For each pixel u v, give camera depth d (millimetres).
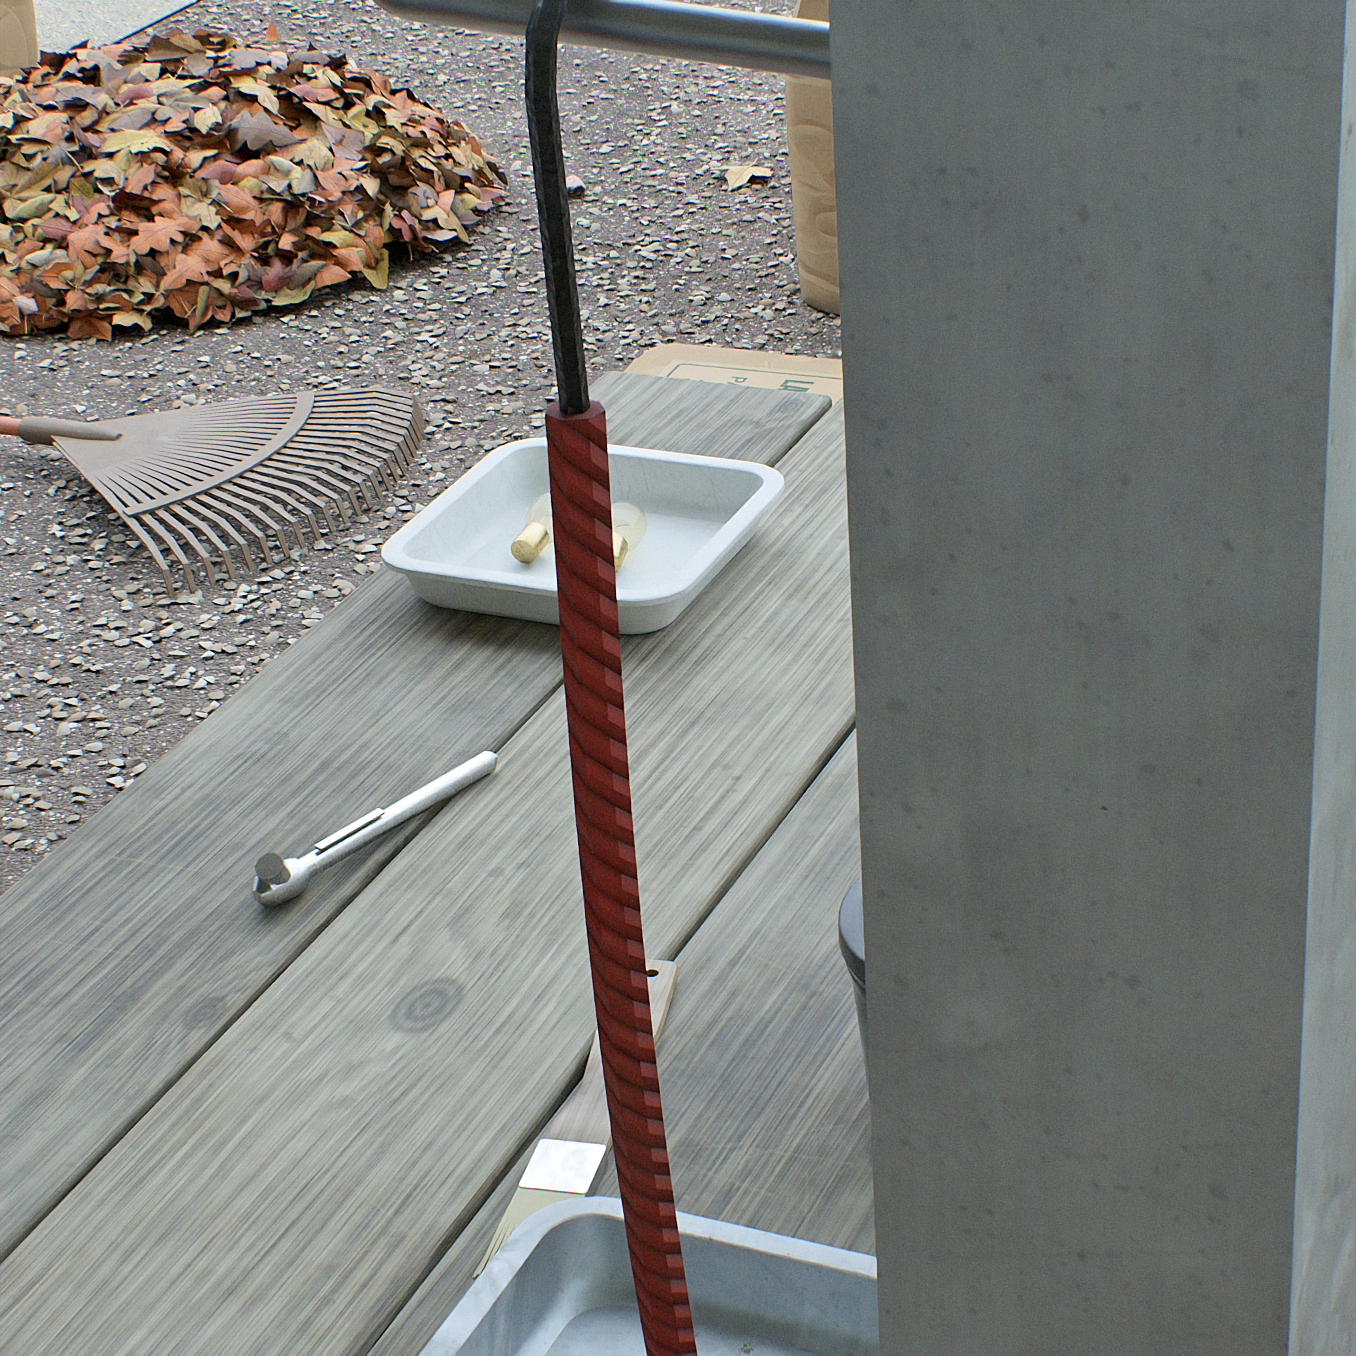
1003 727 408
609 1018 481
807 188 4177
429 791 1351
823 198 4160
